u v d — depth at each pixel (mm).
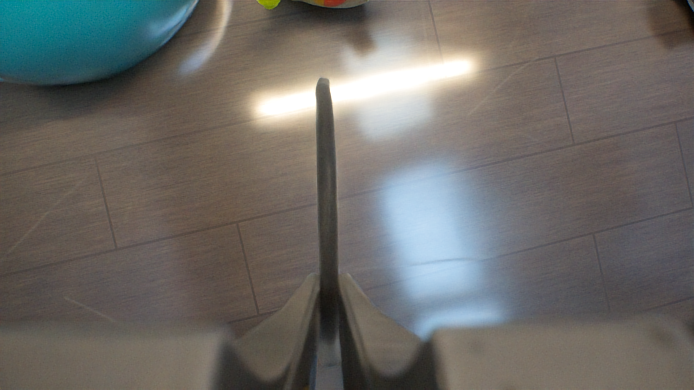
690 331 404
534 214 393
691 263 404
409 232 384
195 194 371
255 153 374
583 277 396
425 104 385
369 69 382
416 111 385
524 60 392
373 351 79
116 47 310
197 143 371
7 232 359
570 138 395
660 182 402
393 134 383
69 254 363
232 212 373
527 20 392
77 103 363
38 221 361
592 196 397
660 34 402
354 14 381
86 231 364
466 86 388
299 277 377
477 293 389
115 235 366
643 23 401
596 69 397
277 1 318
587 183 396
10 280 359
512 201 391
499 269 390
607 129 398
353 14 380
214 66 372
